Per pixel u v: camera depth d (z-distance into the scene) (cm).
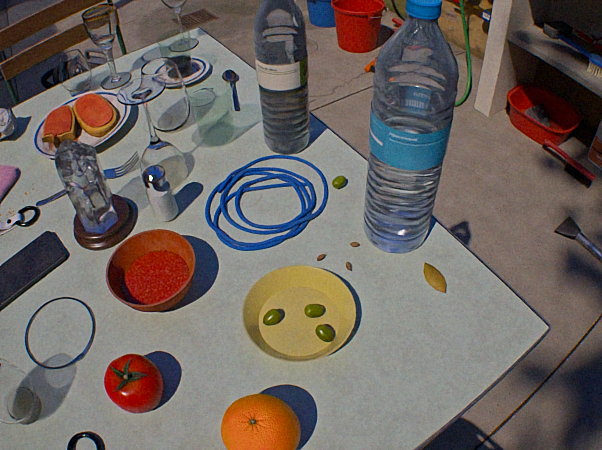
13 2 382.1
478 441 109.3
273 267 59.9
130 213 65.8
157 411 47.0
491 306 54.3
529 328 51.8
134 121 82.8
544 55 160.1
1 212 68.5
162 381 46.8
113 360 46.4
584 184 171.2
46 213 67.9
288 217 65.5
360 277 58.4
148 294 55.4
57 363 50.5
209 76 91.8
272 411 40.4
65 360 50.9
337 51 245.1
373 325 53.7
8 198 70.8
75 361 50.5
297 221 63.5
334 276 55.7
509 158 183.7
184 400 47.9
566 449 103.3
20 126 85.5
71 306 56.2
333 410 46.9
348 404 47.3
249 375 50.0
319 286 56.8
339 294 55.1
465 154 185.7
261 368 50.6
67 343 52.5
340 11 225.3
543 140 186.5
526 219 161.0
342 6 242.8
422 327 53.1
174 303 53.8
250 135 78.0
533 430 109.0
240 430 39.2
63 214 67.5
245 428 39.3
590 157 180.5
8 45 117.6
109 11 80.1
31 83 248.3
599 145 173.0
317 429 45.5
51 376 49.3
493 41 178.4
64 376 49.4
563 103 192.6
